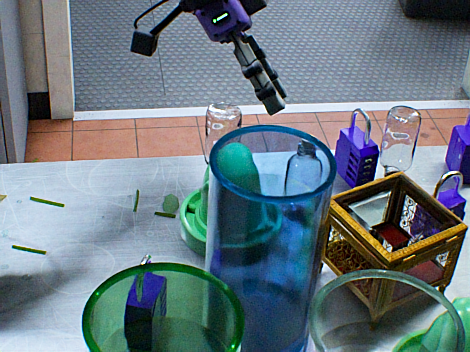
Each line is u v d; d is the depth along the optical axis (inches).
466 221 35.53
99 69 112.02
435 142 101.89
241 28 30.67
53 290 30.75
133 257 32.53
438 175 38.25
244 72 31.08
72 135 98.64
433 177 38.10
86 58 114.38
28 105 99.60
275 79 33.21
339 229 29.82
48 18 92.88
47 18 92.86
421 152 39.74
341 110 106.60
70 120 101.29
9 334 28.78
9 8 82.20
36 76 97.55
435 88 113.12
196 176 37.13
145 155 96.09
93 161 37.63
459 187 32.85
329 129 102.86
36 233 33.33
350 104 107.97
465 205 36.47
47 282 31.07
